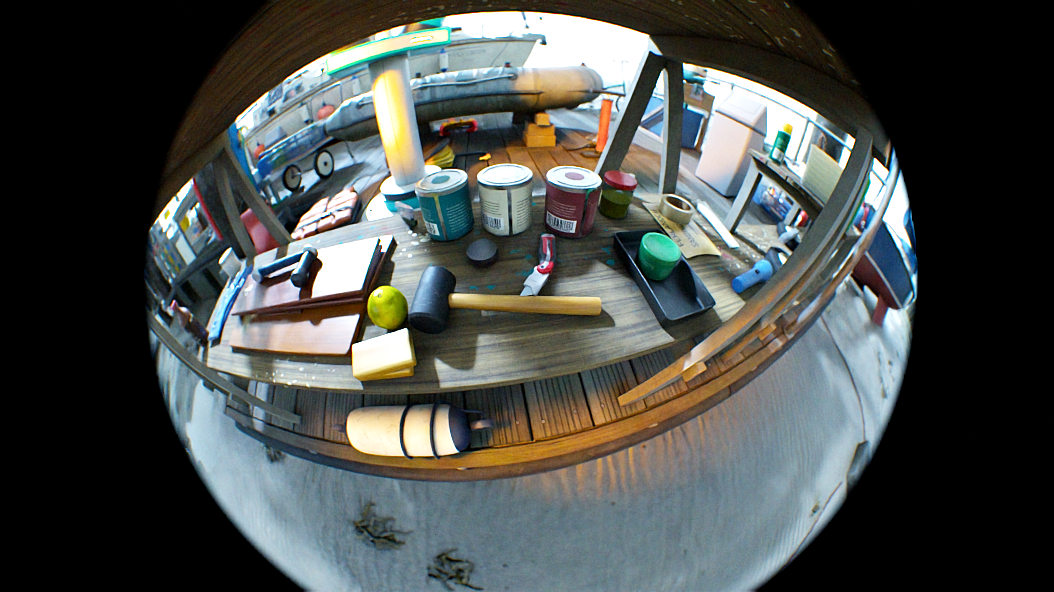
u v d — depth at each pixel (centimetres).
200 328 19.9
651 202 63.5
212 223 92.3
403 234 51.5
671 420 52.8
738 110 93.5
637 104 47.3
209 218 85.6
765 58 11.9
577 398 53.5
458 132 206.3
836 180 25.0
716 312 37.9
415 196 95.8
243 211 90.1
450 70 307.4
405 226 53.6
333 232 53.6
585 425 48.9
